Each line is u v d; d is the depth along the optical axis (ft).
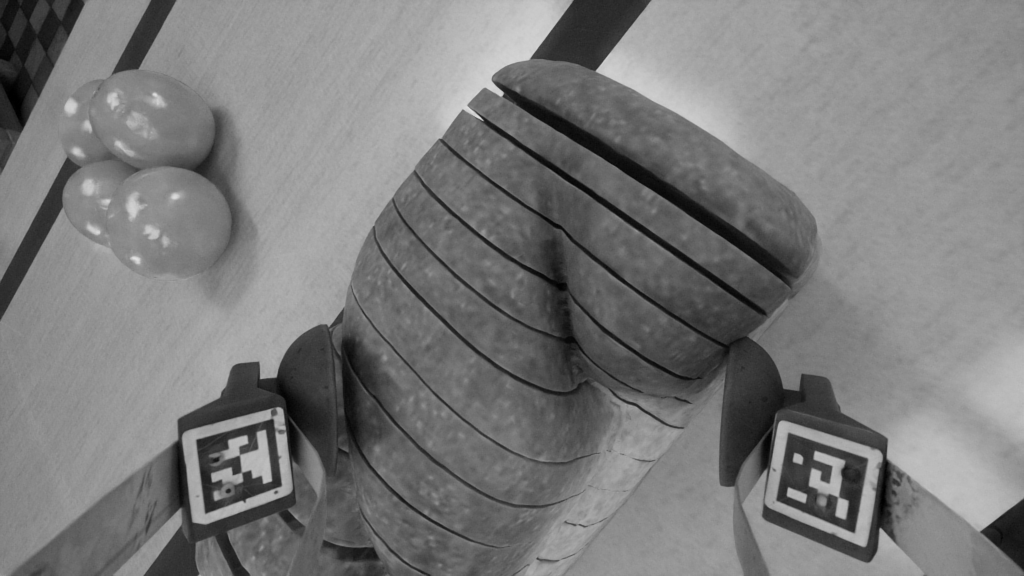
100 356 1.542
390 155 1.101
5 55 8.213
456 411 0.417
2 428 1.779
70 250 1.693
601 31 0.906
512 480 0.424
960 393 0.636
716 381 0.536
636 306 0.383
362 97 1.157
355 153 1.149
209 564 0.523
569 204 0.430
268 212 1.262
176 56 1.524
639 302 0.381
